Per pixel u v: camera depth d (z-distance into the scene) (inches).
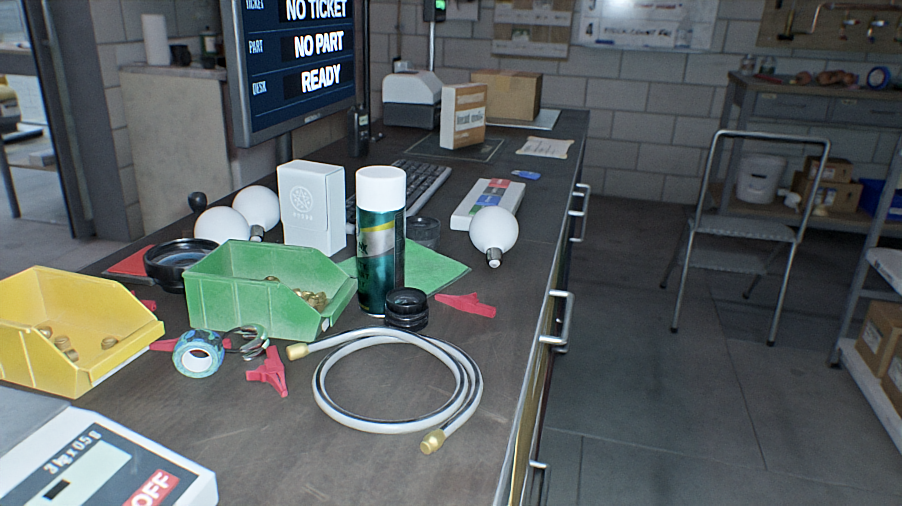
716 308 110.27
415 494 20.32
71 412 19.00
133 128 121.64
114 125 118.75
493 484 20.87
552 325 55.84
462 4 157.16
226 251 32.02
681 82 154.68
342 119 167.28
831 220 136.48
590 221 150.22
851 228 136.06
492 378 26.61
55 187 158.56
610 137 164.13
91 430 18.48
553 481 69.41
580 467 72.00
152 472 18.01
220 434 22.65
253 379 25.70
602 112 162.23
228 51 37.19
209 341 25.25
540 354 40.00
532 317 31.77
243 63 37.57
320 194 36.27
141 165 124.47
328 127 159.33
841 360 95.53
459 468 21.51
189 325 29.72
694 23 148.58
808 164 142.45
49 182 162.19
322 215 36.76
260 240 38.99
